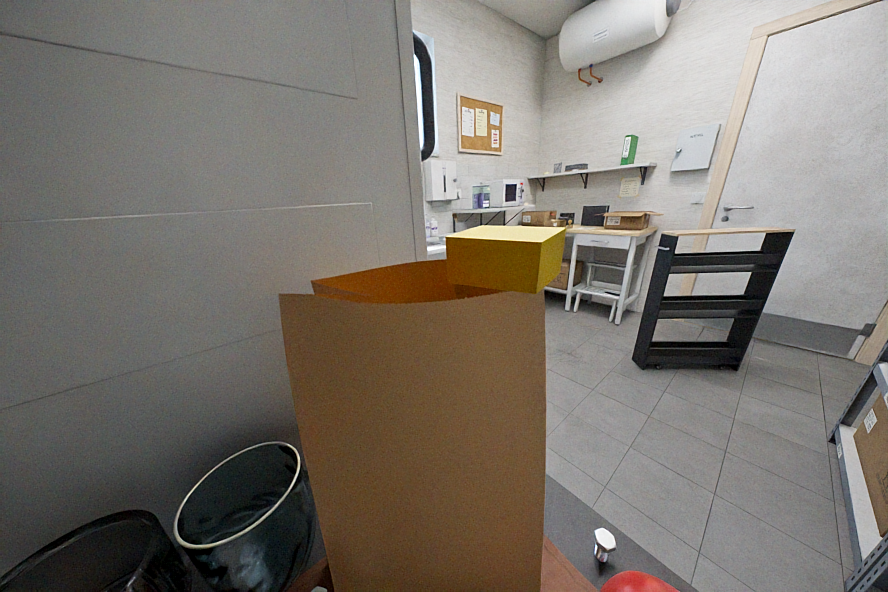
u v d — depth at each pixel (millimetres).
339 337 130
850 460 1099
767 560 898
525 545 171
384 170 282
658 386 1712
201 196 199
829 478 1132
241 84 198
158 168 183
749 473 1170
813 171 1770
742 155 1981
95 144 164
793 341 2023
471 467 146
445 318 121
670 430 1398
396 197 298
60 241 164
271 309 246
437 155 2260
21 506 181
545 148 3063
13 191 151
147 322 197
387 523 165
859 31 1538
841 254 1770
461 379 130
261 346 249
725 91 1964
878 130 1570
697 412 1499
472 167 2548
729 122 1981
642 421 1462
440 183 2227
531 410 145
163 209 189
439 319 120
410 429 135
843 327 1836
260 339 247
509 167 2871
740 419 1439
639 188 2498
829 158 1714
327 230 260
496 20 2328
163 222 190
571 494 280
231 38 189
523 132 2888
